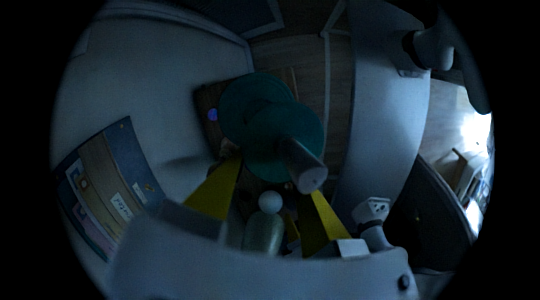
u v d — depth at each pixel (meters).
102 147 0.114
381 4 0.200
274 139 0.080
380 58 0.314
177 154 0.355
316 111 1.142
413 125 0.376
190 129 0.416
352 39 0.328
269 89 0.172
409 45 0.179
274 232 0.437
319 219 0.064
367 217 0.504
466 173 0.502
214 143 0.479
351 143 0.466
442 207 0.510
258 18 0.635
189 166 0.399
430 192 0.740
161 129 0.302
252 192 0.549
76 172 0.057
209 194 0.052
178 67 0.346
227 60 0.664
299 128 0.081
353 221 0.643
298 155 0.059
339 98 1.057
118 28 0.093
